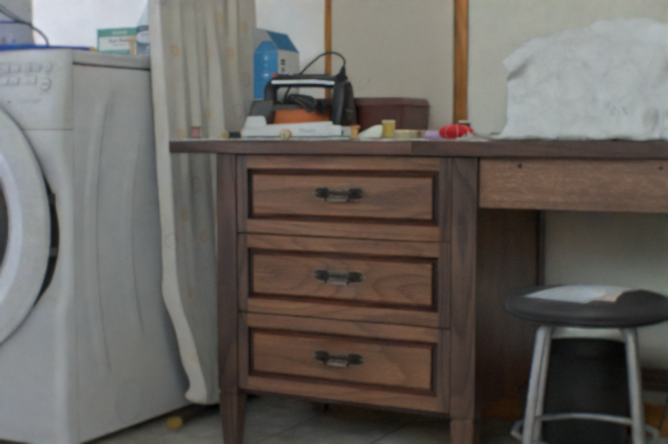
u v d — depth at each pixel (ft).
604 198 7.500
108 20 11.766
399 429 9.676
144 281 9.589
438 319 8.067
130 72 9.318
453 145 7.851
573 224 9.634
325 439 9.352
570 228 9.648
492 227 8.271
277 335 8.697
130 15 11.631
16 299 8.636
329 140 8.995
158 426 9.753
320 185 8.438
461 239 7.940
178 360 10.071
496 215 8.340
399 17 10.124
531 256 9.127
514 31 9.761
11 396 8.930
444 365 8.069
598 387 8.353
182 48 9.566
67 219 8.718
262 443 9.228
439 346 8.077
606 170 7.482
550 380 8.513
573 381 8.381
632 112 8.072
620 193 7.449
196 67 9.740
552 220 9.717
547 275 9.769
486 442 9.272
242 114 10.384
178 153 9.517
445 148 7.880
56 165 8.632
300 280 8.570
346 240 8.366
